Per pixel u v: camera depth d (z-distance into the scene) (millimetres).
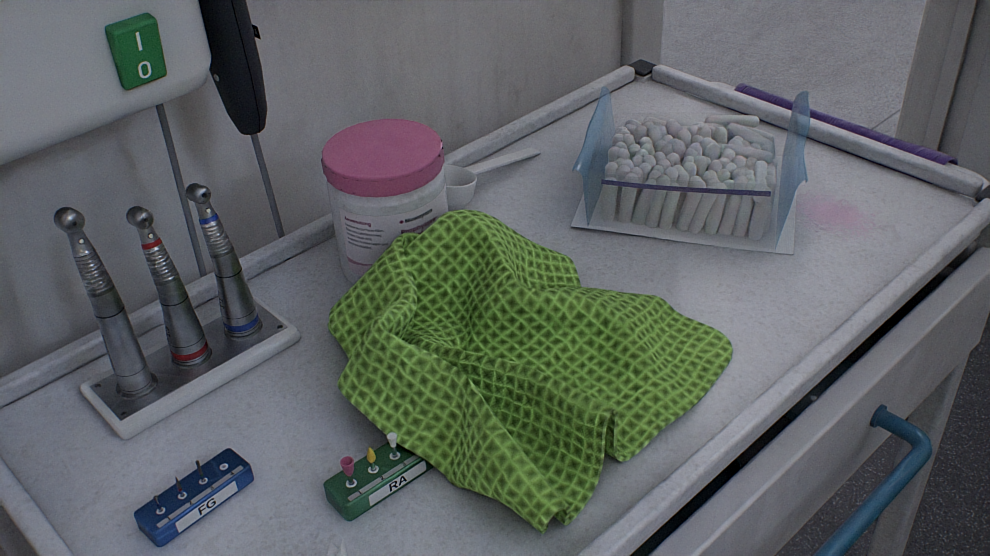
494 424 454
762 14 2924
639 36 908
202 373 542
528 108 861
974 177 662
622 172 637
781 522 548
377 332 490
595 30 881
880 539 860
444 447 482
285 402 534
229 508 476
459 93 793
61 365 554
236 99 567
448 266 566
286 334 566
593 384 529
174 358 546
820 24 2848
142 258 649
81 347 561
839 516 1438
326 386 543
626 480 479
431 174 571
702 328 564
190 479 478
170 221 653
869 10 2913
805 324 567
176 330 532
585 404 470
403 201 567
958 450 1530
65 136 479
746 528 508
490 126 836
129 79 481
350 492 465
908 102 1793
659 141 668
